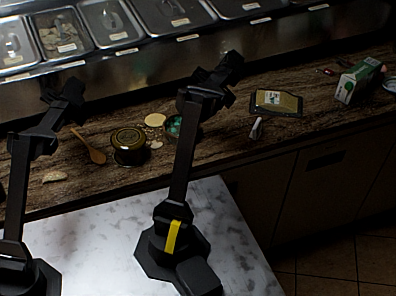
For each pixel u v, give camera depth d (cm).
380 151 181.0
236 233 129.5
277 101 159.2
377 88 166.0
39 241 130.4
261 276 121.3
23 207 107.9
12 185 106.8
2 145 156.0
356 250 233.0
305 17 157.9
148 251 125.1
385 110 159.1
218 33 151.4
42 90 146.3
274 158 161.9
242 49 159.6
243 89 168.4
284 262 230.5
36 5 160.1
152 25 152.8
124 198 138.4
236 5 158.0
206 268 116.8
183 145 105.2
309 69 173.7
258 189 173.6
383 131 171.1
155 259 122.2
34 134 112.7
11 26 155.6
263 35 158.0
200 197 137.5
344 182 190.3
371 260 229.3
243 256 125.0
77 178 146.0
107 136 156.7
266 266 123.0
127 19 155.5
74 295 120.0
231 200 136.4
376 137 172.6
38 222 134.3
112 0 162.9
